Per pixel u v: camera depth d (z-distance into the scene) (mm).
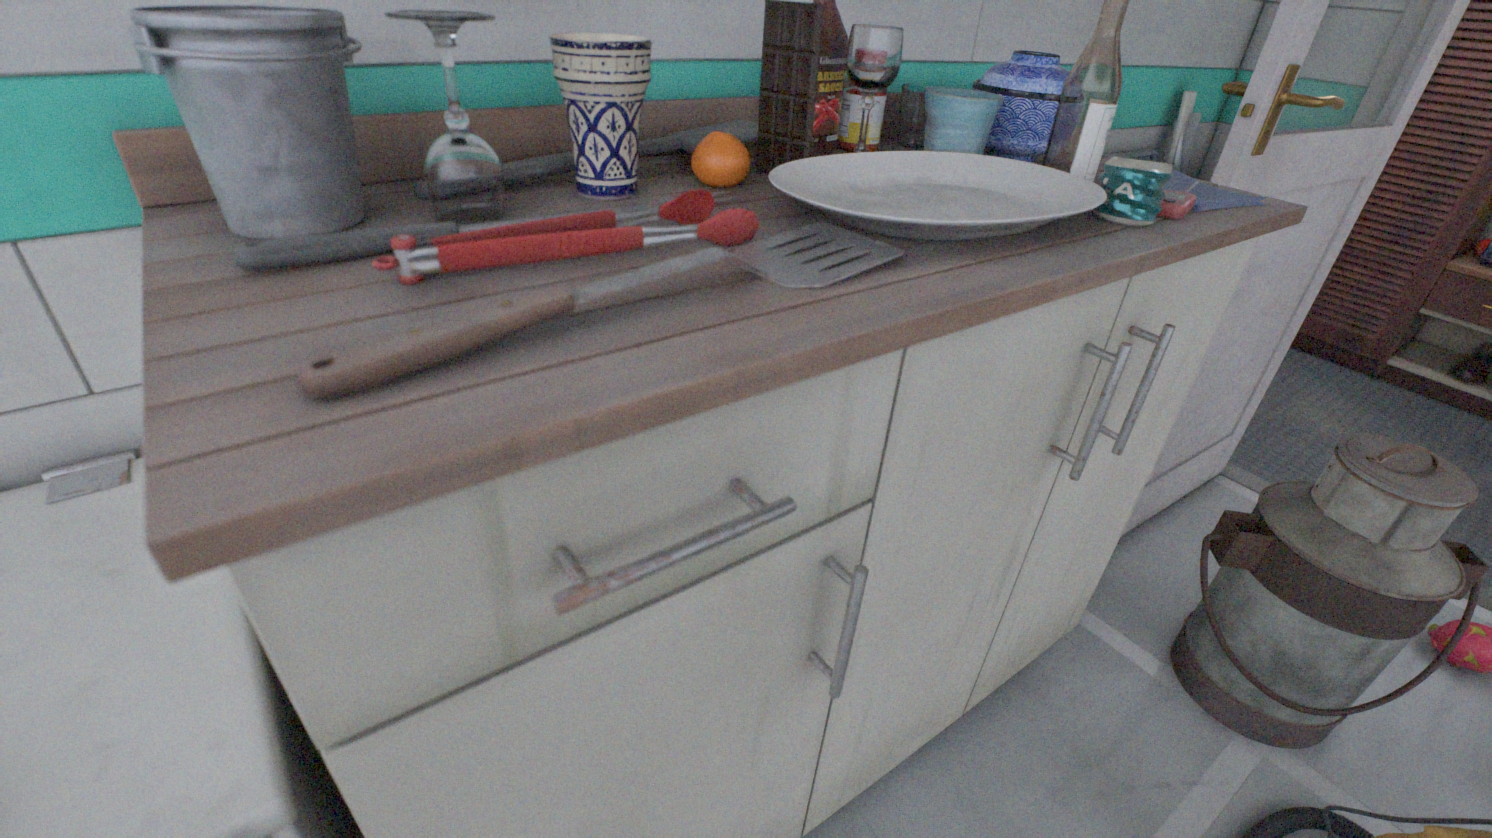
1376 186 2337
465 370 364
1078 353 715
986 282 524
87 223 559
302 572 322
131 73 534
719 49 822
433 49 649
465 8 648
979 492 733
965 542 775
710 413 434
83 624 485
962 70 1078
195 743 417
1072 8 1160
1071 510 946
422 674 397
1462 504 957
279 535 273
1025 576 964
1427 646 1411
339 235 477
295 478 281
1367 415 2266
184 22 416
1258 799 1110
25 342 571
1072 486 901
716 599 537
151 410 315
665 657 534
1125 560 1588
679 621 522
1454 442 2150
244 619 501
